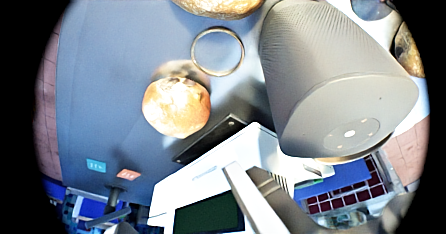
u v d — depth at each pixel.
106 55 0.212
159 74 0.241
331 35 0.110
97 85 0.250
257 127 0.233
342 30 0.114
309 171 0.274
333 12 0.139
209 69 0.237
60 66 0.217
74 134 0.355
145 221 4.225
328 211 1.312
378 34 0.193
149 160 0.455
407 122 0.329
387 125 0.108
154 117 0.230
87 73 0.232
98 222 0.526
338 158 0.259
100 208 2.032
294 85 0.107
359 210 1.429
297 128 0.113
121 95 0.269
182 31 0.194
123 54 0.213
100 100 0.276
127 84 0.252
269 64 0.157
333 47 0.101
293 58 0.115
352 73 0.085
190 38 0.201
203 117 0.250
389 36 0.194
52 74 1.214
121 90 0.261
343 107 0.094
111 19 0.177
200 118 0.246
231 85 0.260
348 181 1.189
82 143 0.386
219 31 0.192
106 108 0.292
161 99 0.222
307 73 0.100
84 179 0.593
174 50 0.213
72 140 0.375
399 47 0.191
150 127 0.339
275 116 0.141
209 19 0.185
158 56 0.218
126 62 0.223
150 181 0.586
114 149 0.408
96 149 0.408
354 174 1.176
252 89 0.267
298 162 0.264
